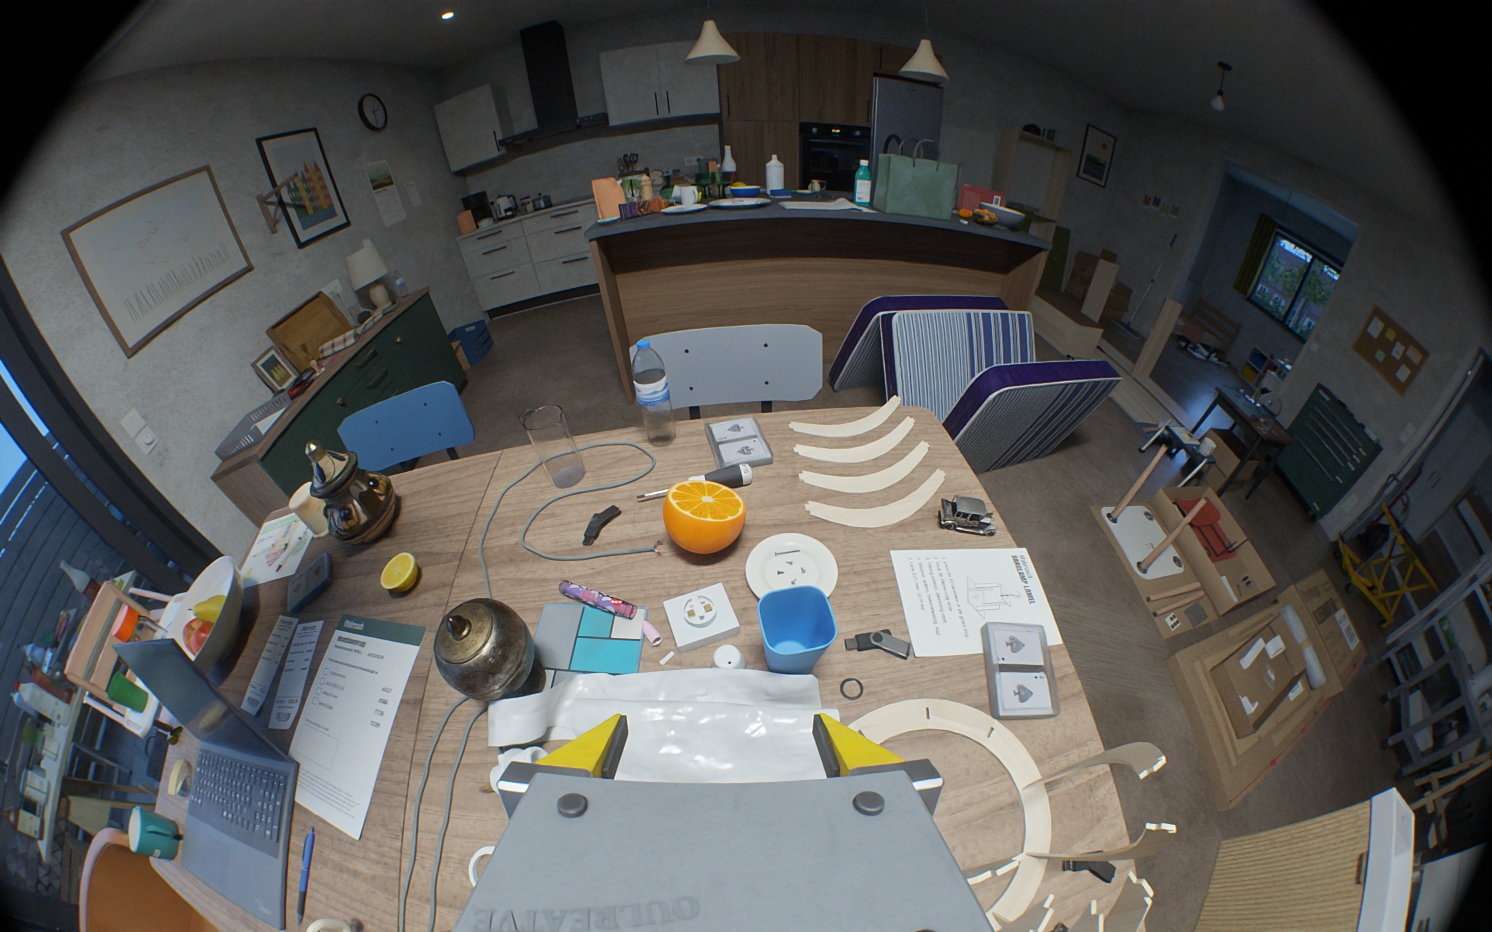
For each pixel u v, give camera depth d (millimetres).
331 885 266
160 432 616
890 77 1858
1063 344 2374
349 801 333
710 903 52
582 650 454
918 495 565
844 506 562
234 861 234
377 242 1690
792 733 348
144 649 200
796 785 81
